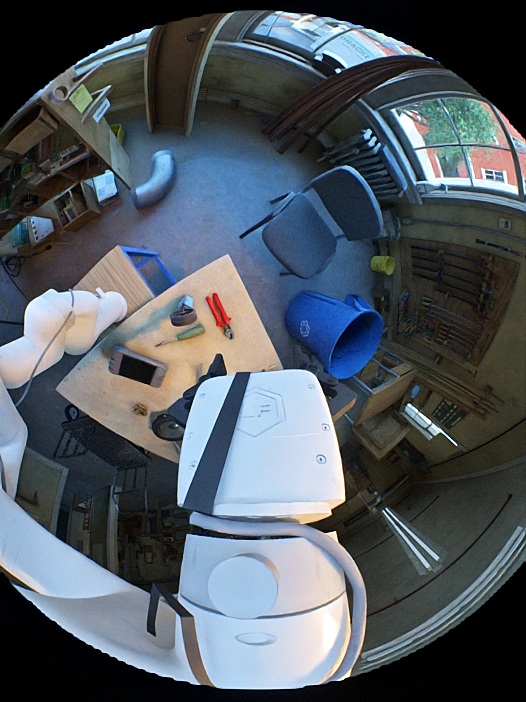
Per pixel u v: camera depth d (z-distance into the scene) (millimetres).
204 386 130
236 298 609
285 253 970
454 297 1087
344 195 664
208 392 124
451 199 575
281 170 989
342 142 732
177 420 129
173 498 3079
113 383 582
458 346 1322
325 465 69
